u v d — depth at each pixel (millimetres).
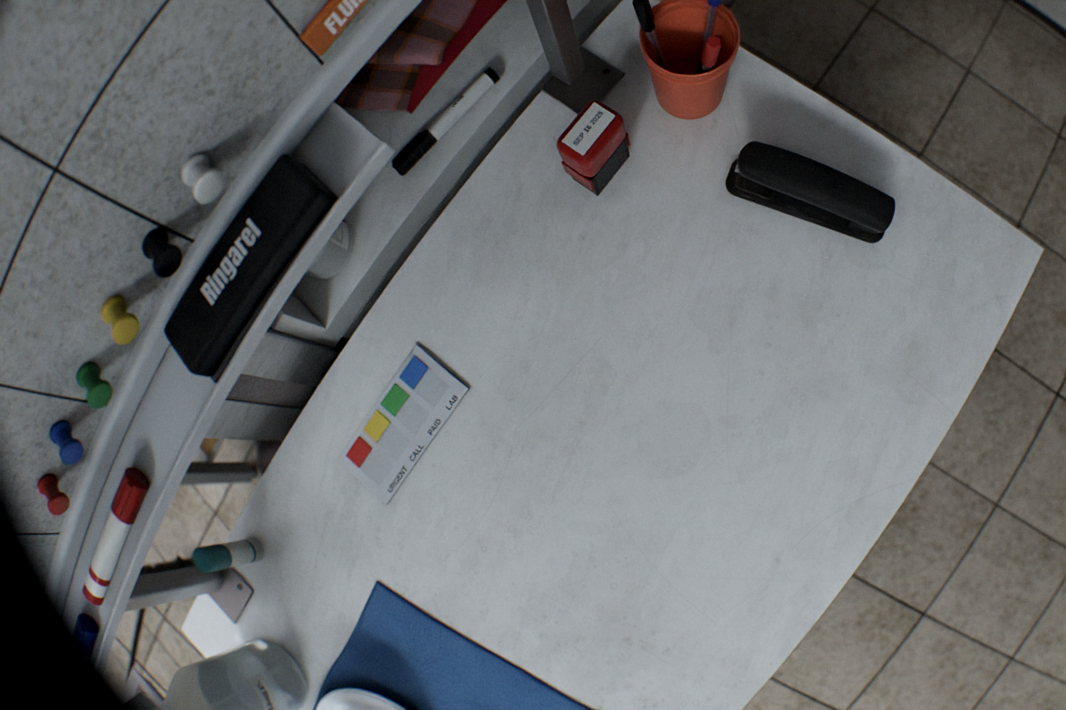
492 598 509
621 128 548
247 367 470
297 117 308
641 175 617
